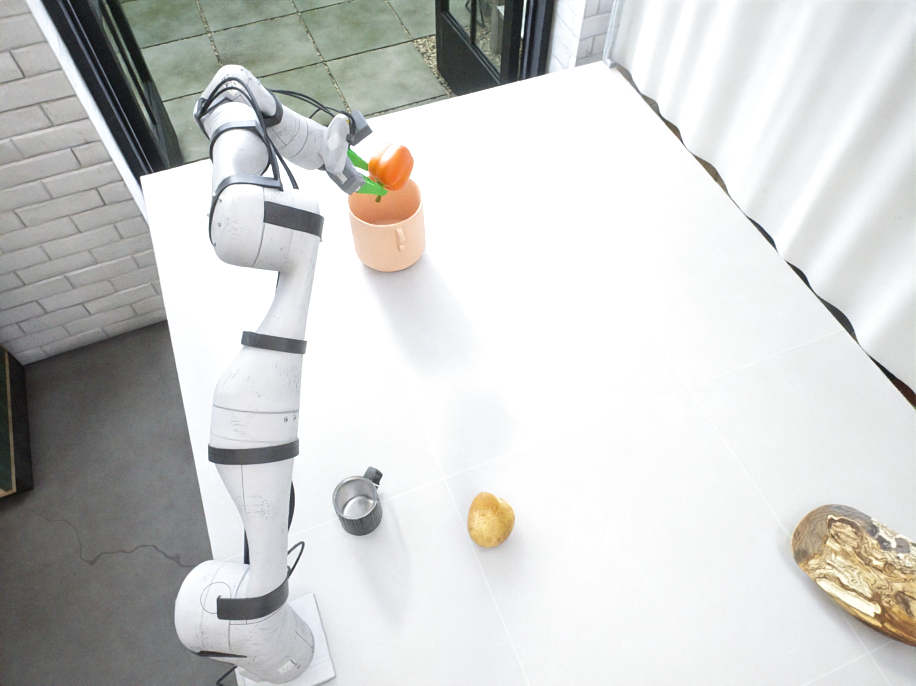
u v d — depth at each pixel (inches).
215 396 27.68
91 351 88.19
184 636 27.46
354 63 123.15
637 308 52.39
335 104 116.54
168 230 57.14
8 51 57.77
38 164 66.49
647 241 56.28
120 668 67.11
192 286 53.75
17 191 67.88
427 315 52.08
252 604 27.12
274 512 27.83
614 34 67.47
